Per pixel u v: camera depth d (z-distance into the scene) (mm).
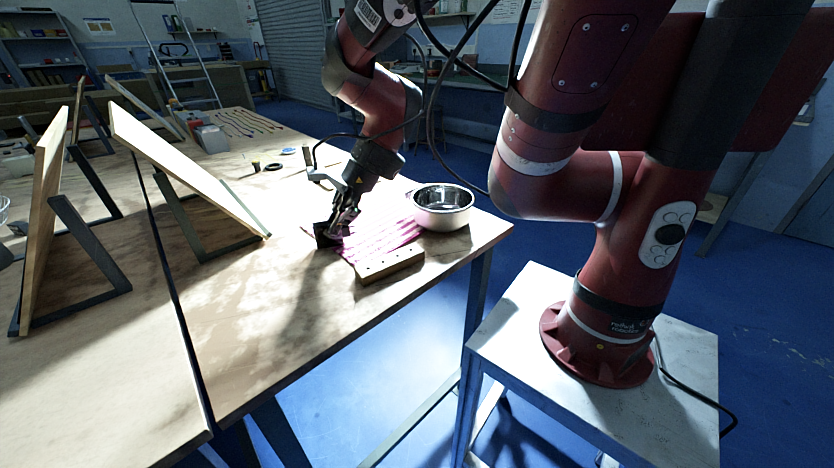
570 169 458
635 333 505
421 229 750
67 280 630
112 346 488
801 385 1186
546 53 269
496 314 686
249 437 934
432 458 1016
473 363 630
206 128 1297
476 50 3173
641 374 547
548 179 427
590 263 532
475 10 3030
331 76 470
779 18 288
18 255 702
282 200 917
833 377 1209
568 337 584
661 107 387
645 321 493
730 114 336
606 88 285
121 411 401
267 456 1035
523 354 599
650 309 482
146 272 645
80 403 412
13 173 1129
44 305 571
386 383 1241
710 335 623
